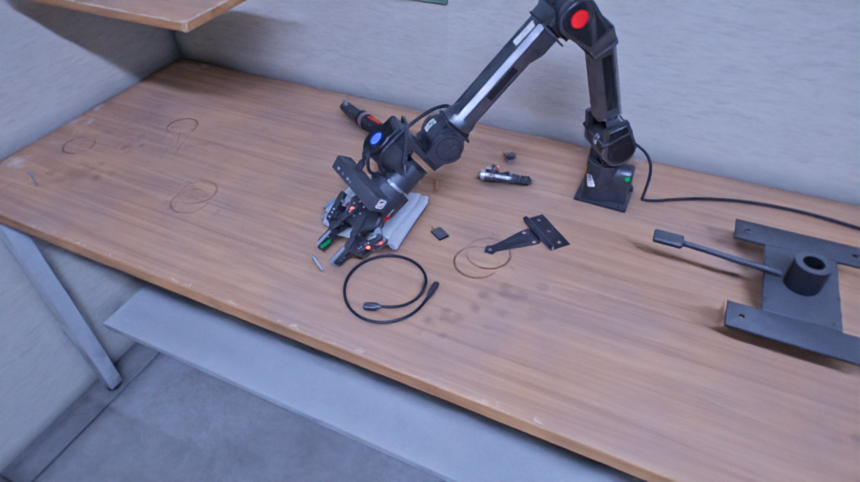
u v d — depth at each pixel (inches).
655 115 46.09
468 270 39.00
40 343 59.71
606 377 32.42
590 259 39.50
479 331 35.08
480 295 37.28
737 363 32.91
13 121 51.20
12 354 57.21
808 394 31.32
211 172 48.40
